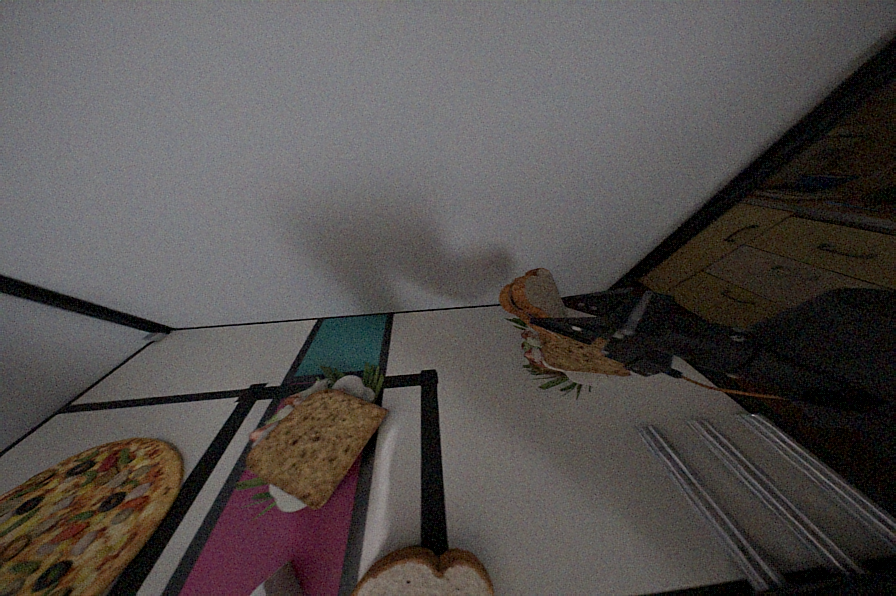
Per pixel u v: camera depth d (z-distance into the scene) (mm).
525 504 212
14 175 180
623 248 341
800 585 160
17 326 287
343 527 203
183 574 183
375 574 161
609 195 251
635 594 169
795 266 762
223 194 210
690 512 205
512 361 351
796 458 226
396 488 225
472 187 227
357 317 452
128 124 158
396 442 260
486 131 183
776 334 145
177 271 296
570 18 134
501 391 309
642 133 195
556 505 211
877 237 614
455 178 216
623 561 182
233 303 378
